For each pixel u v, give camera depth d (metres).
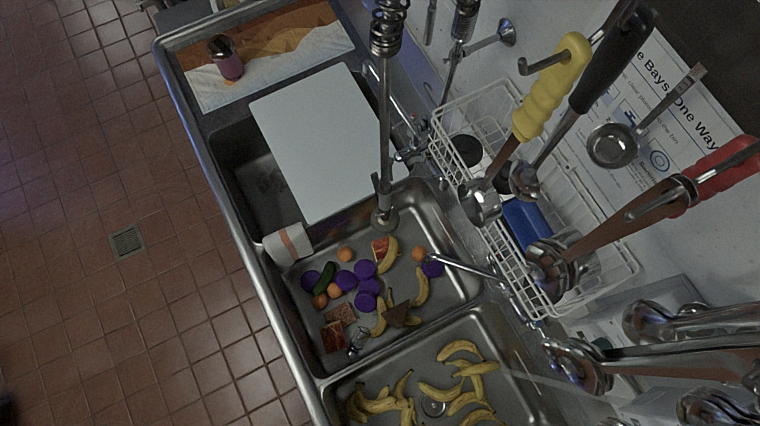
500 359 1.713
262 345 2.300
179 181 2.565
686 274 0.818
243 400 2.224
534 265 0.577
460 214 1.569
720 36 0.267
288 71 1.741
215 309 2.355
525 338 1.446
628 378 1.166
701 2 0.269
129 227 2.488
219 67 1.643
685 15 0.281
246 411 2.211
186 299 2.371
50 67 2.792
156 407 2.217
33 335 2.324
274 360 2.280
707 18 0.270
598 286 1.034
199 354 2.290
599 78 0.409
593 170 0.924
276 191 1.925
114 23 2.885
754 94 0.264
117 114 2.694
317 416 1.350
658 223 0.825
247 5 1.794
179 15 1.925
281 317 1.446
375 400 1.588
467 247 1.534
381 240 1.830
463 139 1.169
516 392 1.682
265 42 1.780
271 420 2.197
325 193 1.581
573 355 0.560
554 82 0.371
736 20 0.255
